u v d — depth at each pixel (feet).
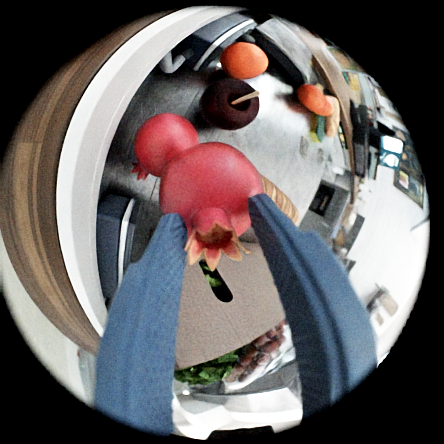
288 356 3.550
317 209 4.237
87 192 0.237
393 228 1.639
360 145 1.037
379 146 0.737
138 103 0.418
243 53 0.229
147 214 0.757
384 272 1.751
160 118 0.348
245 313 0.472
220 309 0.456
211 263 0.259
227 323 0.401
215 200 0.252
